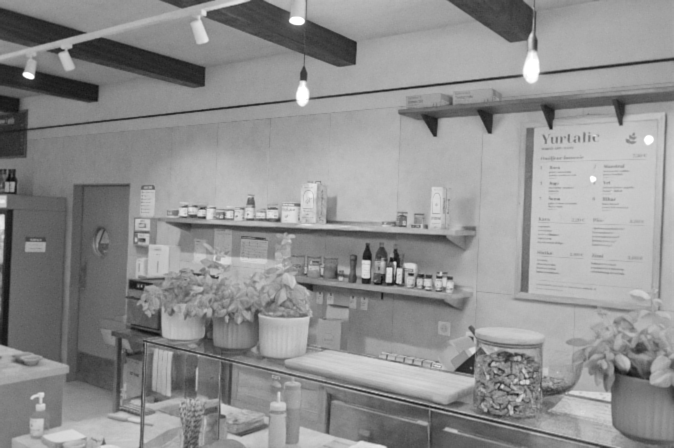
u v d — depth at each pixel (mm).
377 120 4432
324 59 4424
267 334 1835
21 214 6368
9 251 6284
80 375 6721
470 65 4022
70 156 6745
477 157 3981
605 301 3486
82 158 6607
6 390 3403
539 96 3755
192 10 3416
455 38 4088
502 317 3861
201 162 5510
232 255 5257
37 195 7127
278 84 4994
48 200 6589
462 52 4057
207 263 2040
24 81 5841
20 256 6374
